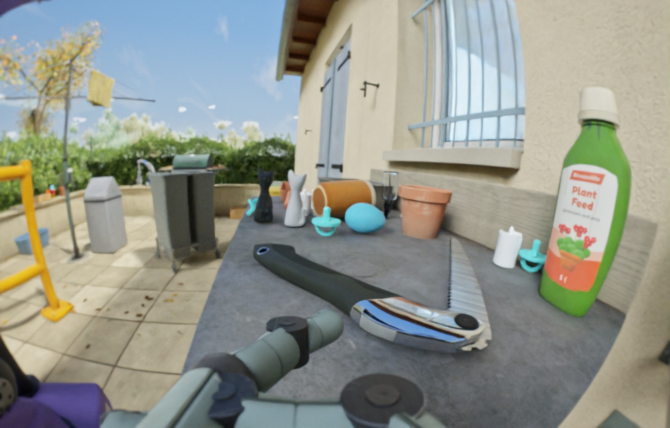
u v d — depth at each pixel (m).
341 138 1.619
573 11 0.177
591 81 0.206
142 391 0.673
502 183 0.451
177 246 1.785
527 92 0.351
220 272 0.255
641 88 0.120
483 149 0.452
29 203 0.669
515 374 0.118
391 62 0.889
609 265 0.139
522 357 0.133
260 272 0.267
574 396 0.080
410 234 0.456
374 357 0.149
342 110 1.588
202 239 2.002
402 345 0.162
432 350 0.147
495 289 0.246
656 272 0.128
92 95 1.054
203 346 0.141
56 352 0.600
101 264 1.646
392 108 0.917
